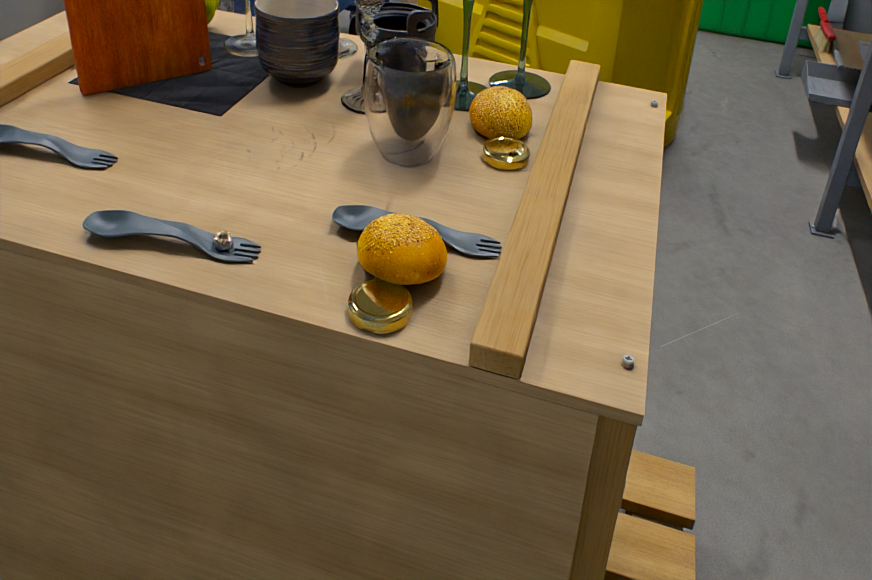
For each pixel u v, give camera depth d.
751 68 3.287
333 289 0.602
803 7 3.091
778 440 1.602
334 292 0.599
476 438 0.571
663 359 1.778
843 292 2.034
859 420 1.663
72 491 0.761
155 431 0.680
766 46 3.519
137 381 0.657
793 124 2.859
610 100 0.925
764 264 2.114
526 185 0.711
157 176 0.719
